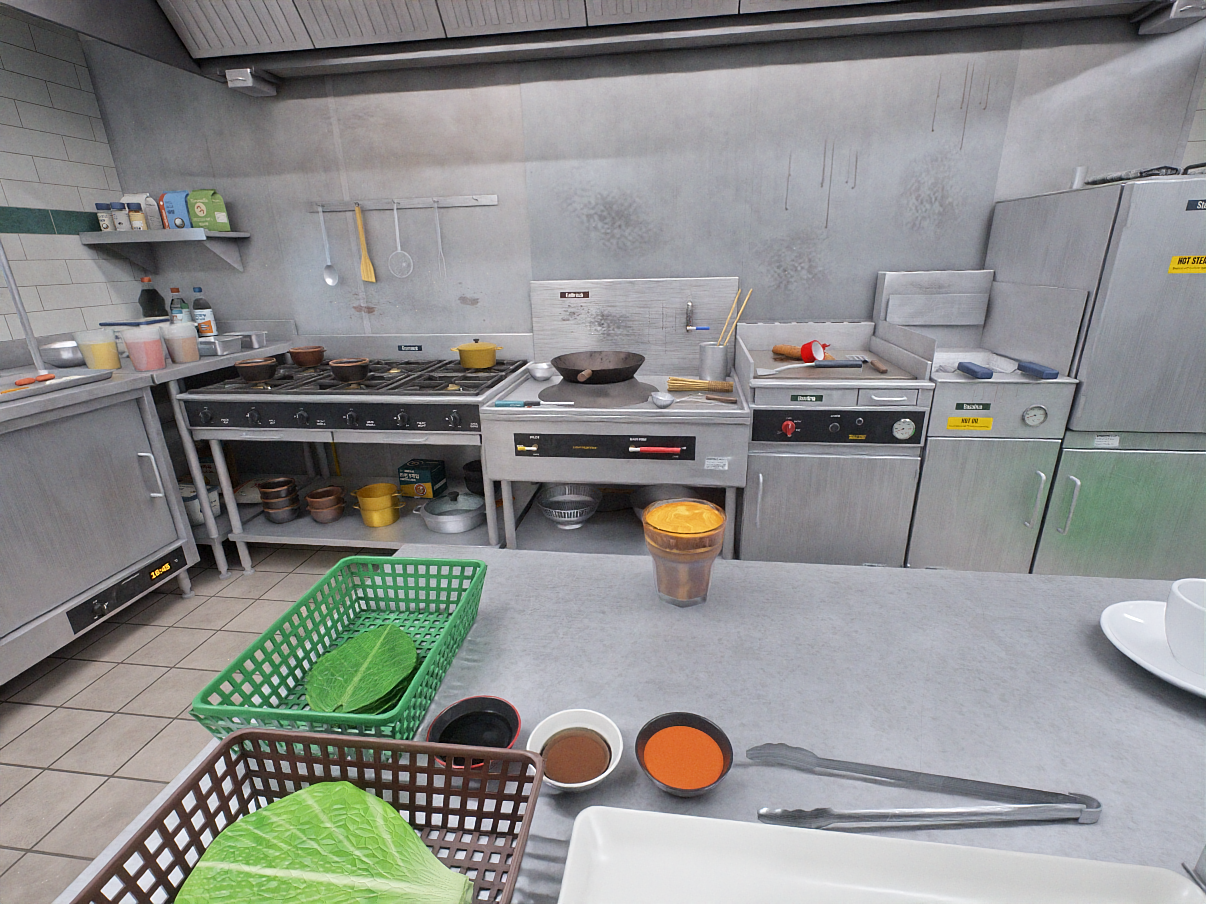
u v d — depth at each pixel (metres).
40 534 1.762
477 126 2.387
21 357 2.277
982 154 2.174
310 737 0.410
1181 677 0.521
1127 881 0.332
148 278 2.685
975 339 2.283
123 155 2.633
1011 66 2.074
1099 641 0.584
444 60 2.247
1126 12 1.948
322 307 2.743
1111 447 1.761
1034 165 2.165
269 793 0.422
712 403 2.011
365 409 2.058
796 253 2.376
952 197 2.234
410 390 2.093
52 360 2.180
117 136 2.608
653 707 0.514
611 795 0.432
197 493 2.298
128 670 1.896
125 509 2.027
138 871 0.340
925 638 0.595
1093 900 0.331
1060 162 2.151
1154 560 1.857
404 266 2.623
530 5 2.024
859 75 2.146
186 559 2.239
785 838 0.359
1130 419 1.707
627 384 2.099
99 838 1.341
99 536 1.939
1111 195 1.598
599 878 0.352
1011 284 2.071
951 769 0.446
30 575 1.737
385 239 2.595
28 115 2.306
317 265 2.678
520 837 0.334
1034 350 1.924
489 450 2.000
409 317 2.700
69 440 1.838
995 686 0.528
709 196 2.351
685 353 2.518
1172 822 0.401
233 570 2.497
